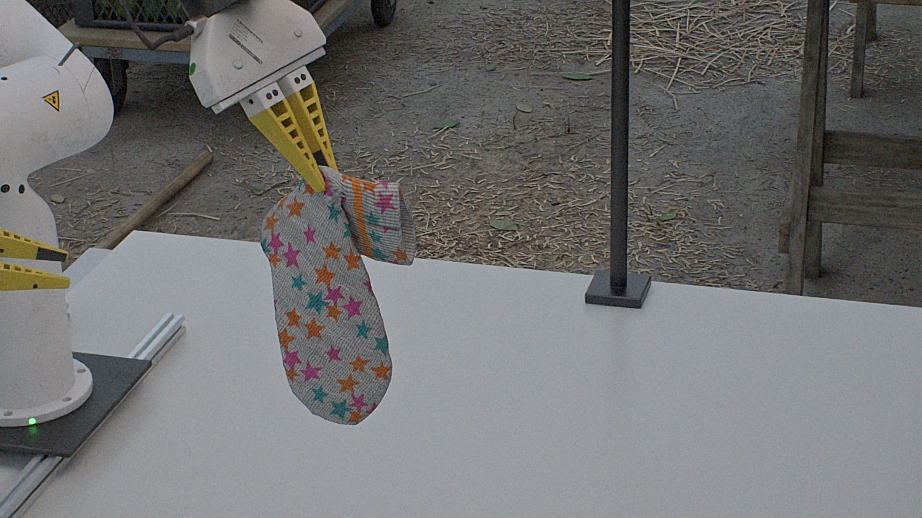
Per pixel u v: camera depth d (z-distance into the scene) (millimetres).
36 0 1229
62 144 1719
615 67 1922
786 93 4656
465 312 2008
